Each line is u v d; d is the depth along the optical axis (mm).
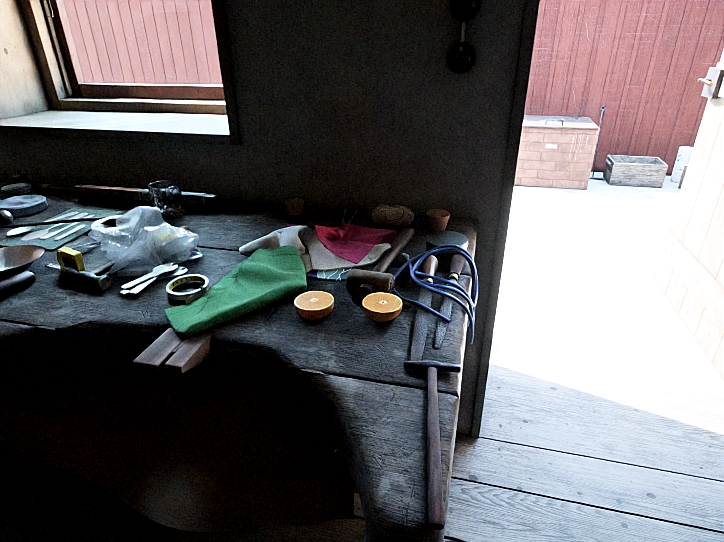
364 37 1158
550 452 1566
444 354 750
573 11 4020
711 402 1760
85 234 1223
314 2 1152
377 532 509
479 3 1049
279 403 859
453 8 1057
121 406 915
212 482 874
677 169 4166
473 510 1381
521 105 1124
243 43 1240
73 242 1176
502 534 1315
